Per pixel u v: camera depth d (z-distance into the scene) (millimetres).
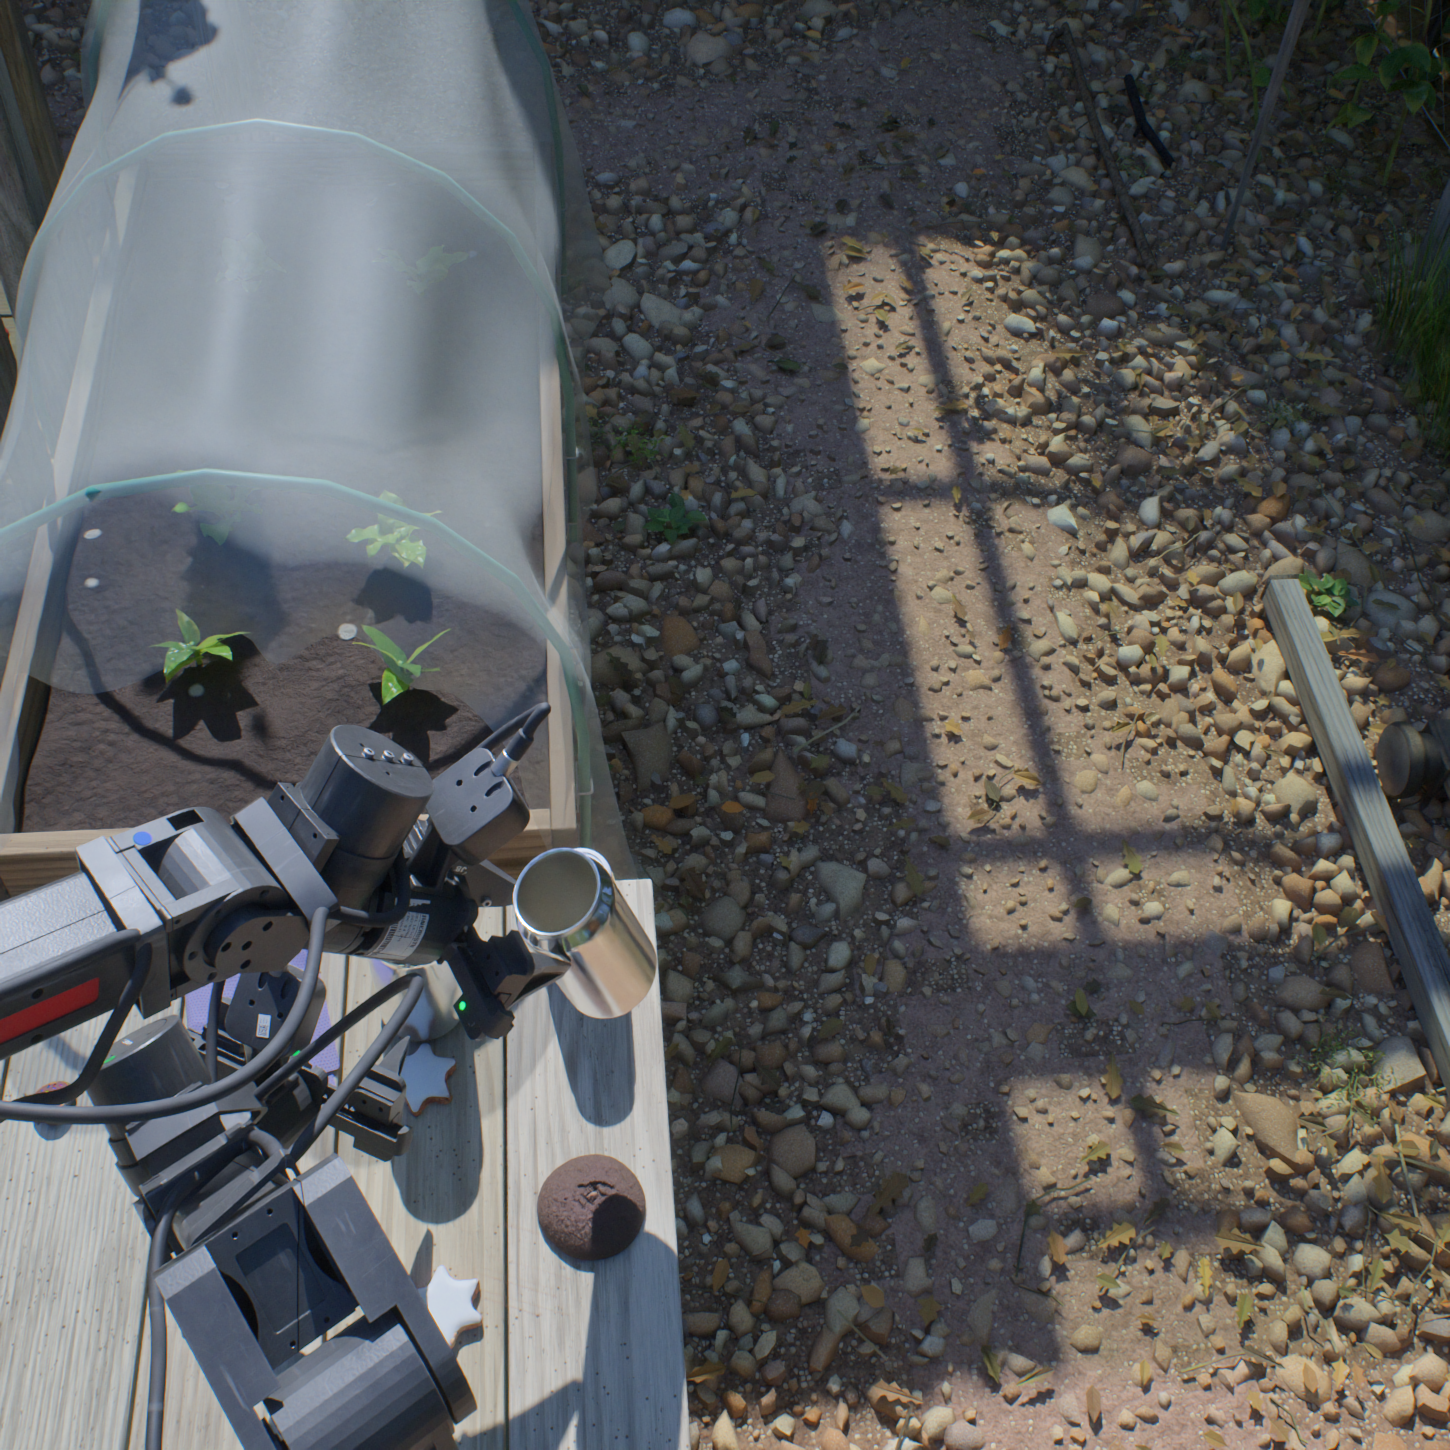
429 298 1829
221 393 1723
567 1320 1091
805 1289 1884
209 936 798
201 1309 651
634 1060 1208
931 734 2385
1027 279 3058
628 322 2911
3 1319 1070
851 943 2180
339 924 875
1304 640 2470
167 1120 907
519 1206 1136
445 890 927
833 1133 2020
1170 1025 2121
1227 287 3095
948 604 2542
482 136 3218
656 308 2924
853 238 3092
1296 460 2771
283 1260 682
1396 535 2697
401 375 1750
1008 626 2509
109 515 1603
